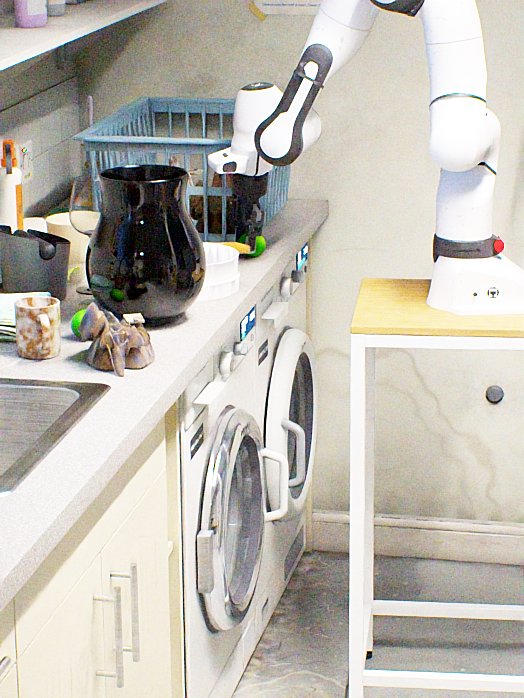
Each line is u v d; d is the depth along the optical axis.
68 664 2.850
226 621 3.790
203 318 3.597
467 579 4.692
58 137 4.532
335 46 3.756
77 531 2.861
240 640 4.123
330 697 4.091
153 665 3.348
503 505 4.747
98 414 3.051
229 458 3.720
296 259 4.499
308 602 4.569
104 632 3.032
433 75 3.694
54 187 4.522
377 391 4.732
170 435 3.513
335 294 4.685
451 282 3.768
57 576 2.775
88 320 3.292
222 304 3.693
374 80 4.517
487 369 4.658
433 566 4.773
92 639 2.968
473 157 3.642
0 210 3.930
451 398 4.697
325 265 4.669
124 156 4.698
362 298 3.884
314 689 4.127
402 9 3.646
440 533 4.793
